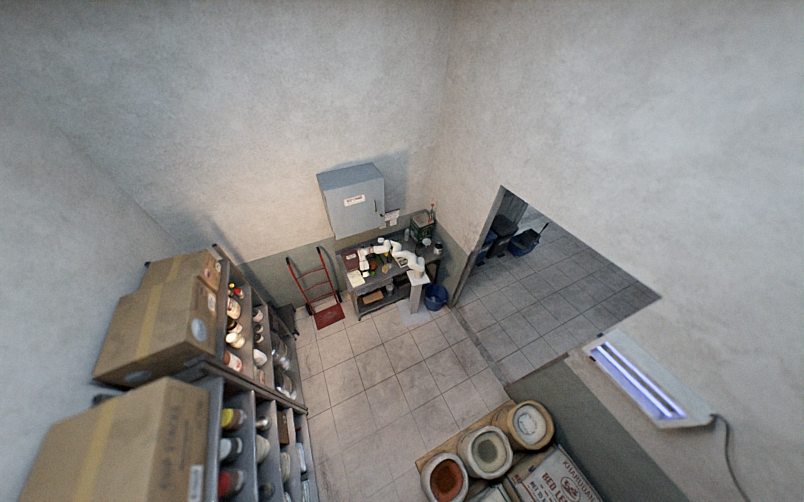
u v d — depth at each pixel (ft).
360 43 5.176
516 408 6.574
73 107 4.098
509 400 8.116
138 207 5.454
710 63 2.573
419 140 7.525
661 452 4.272
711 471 3.677
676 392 3.570
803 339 2.565
